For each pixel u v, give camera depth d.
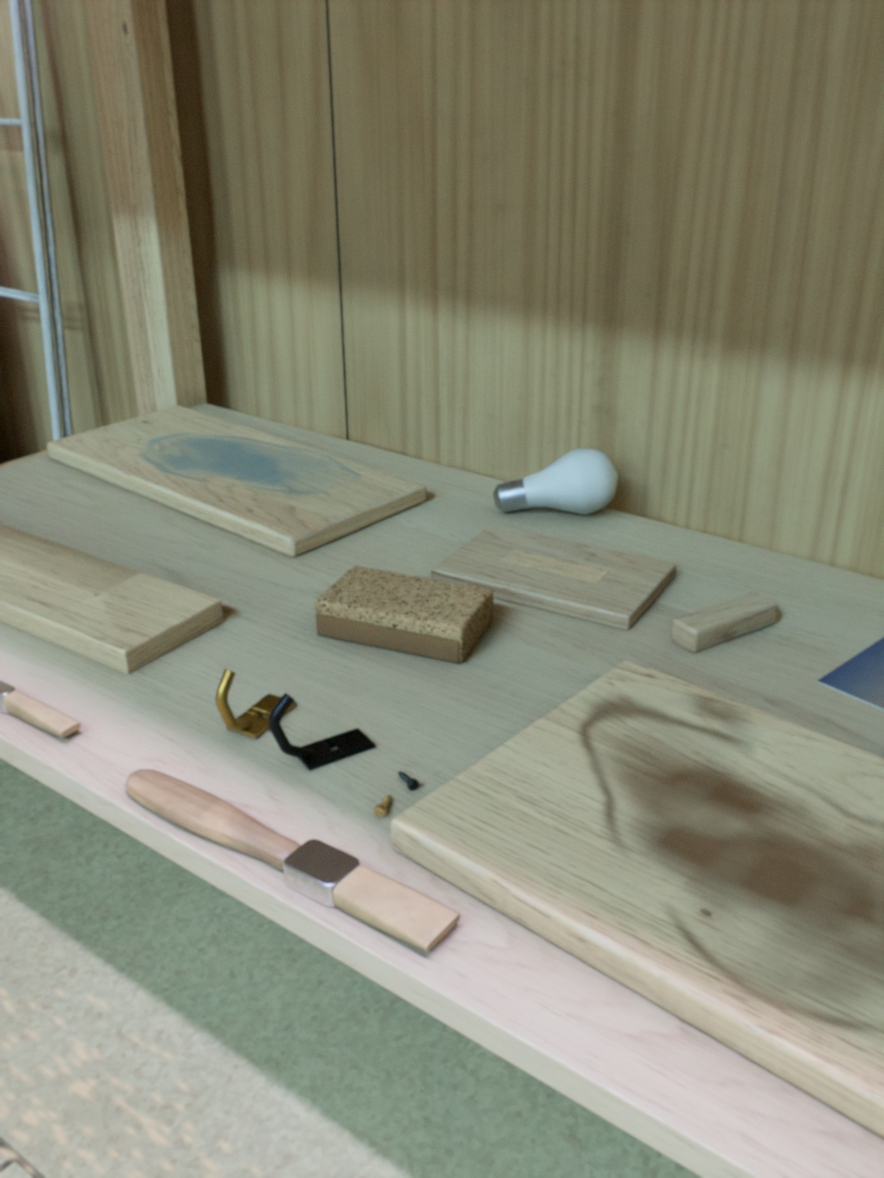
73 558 0.878
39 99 1.303
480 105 0.995
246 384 1.311
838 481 0.918
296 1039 0.758
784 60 0.828
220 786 0.645
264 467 1.050
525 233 1.013
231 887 0.587
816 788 0.605
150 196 1.163
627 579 0.849
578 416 1.048
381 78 1.047
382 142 1.073
